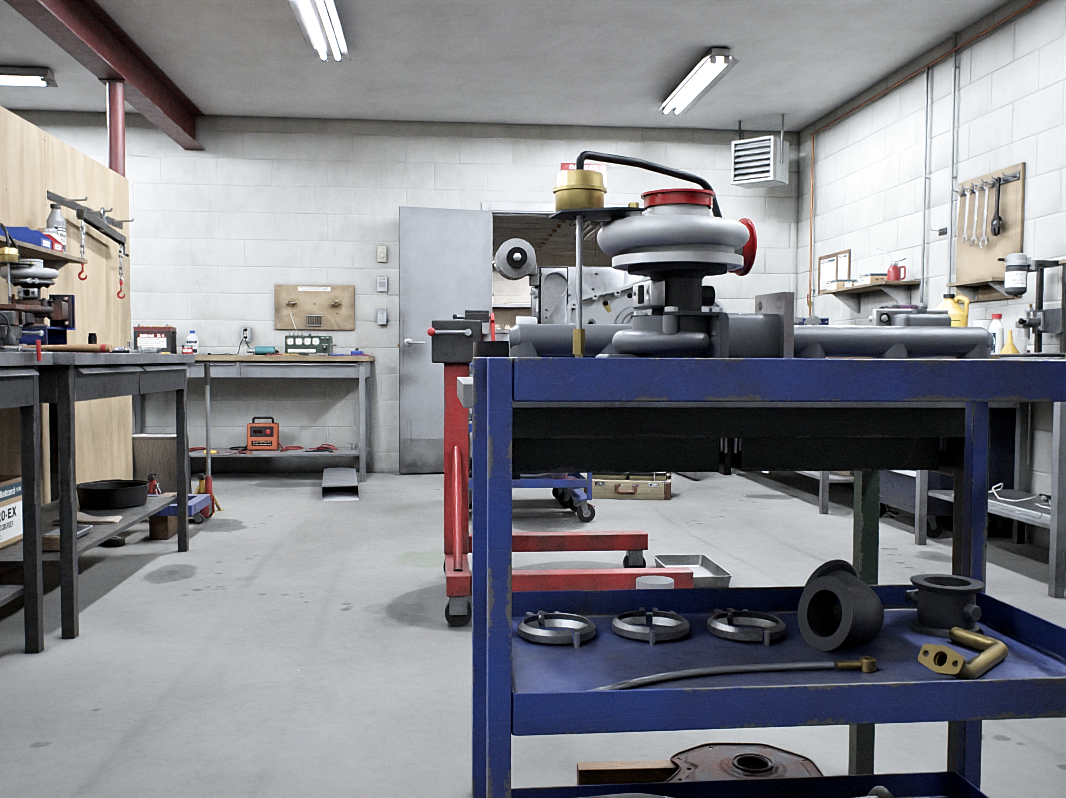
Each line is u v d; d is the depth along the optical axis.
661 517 5.530
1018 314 4.902
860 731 2.056
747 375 1.036
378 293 7.599
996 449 4.883
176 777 2.086
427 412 7.494
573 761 2.178
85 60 5.183
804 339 1.367
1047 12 4.668
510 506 1.018
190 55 5.942
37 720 2.409
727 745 2.069
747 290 7.887
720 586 3.829
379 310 7.560
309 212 7.519
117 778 2.080
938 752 2.237
